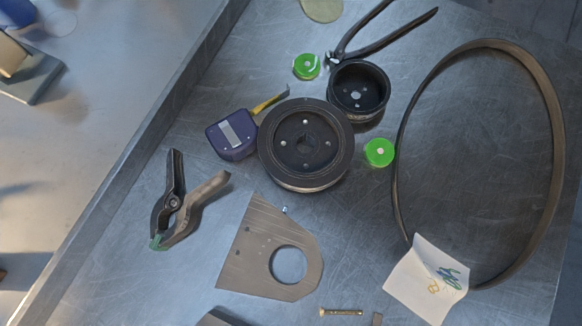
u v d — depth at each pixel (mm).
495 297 480
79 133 559
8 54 507
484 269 491
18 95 563
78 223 446
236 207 514
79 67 596
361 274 487
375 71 560
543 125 560
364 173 532
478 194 524
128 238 499
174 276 484
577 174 535
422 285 480
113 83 587
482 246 500
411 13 625
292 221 469
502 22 621
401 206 517
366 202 518
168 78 591
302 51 598
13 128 560
